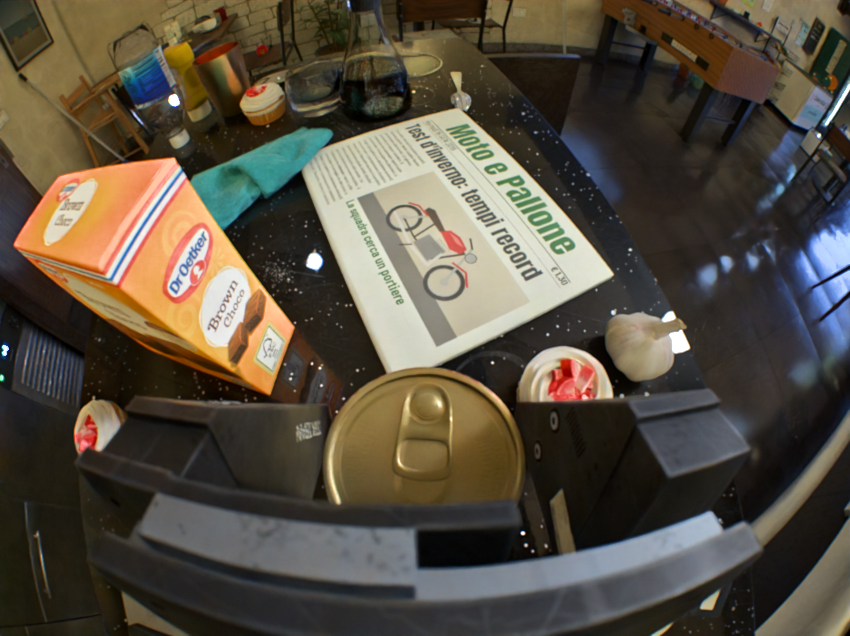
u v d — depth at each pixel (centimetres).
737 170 181.6
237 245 32.2
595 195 34.2
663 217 154.7
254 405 8.6
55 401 80.2
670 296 133.6
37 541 46.6
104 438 19.1
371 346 27.2
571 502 8.4
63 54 100.7
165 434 5.4
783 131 238.6
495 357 26.5
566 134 183.9
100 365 26.5
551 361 21.5
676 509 5.2
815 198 180.6
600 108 201.9
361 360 26.7
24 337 69.0
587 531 7.2
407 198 33.1
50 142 114.5
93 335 28.1
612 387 25.1
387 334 26.9
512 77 76.9
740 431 104.2
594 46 242.0
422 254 30.1
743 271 139.9
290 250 31.6
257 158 33.4
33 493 54.4
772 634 22.2
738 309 129.8
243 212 34.3
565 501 8.8
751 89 134.6
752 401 109.2
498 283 28.6
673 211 157.1
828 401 101.9
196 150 41.3
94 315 29.3
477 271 29.2
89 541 18.1
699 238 149.0
